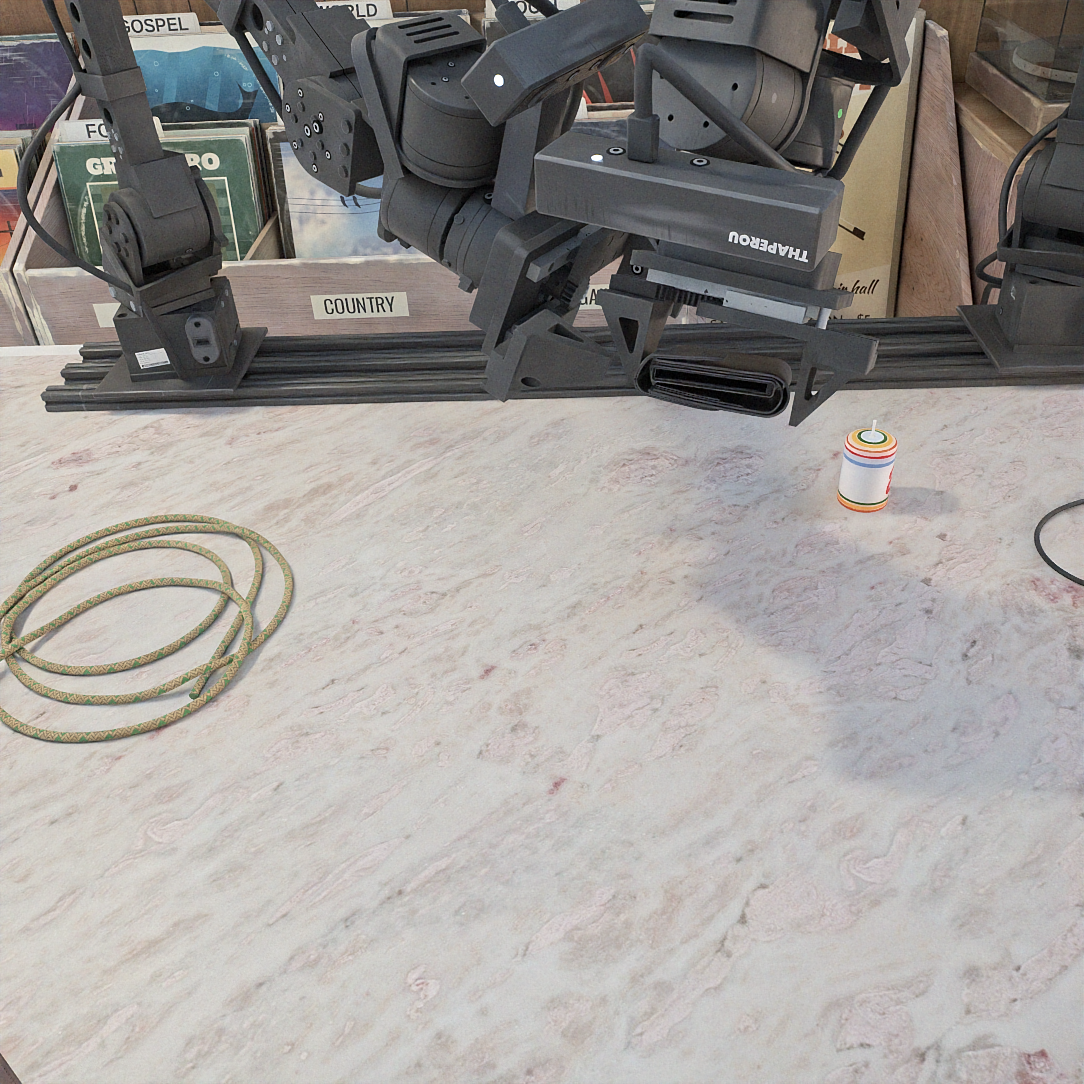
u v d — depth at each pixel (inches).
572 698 27.09
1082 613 28.79
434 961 21.30
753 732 25.86
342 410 39.91
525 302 22.78
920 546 31.51
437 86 21.18
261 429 39.03
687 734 25.91
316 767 25.61
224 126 68.02
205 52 73.46
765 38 16.91
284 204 68.68
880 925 21.48
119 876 23.32
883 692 26.74
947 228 72.66
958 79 78.80
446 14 22.26
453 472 36.03
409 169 22.40
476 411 39.36
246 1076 19.59
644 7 72.56
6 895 23.06
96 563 32.77
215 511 34.79
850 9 17.81
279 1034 20.22
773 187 15.85
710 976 20.76
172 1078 19.63
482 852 23.38
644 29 21.38
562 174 17.01
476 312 23.08
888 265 82.94
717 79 17.57
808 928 21.50
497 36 72.44
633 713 26.56
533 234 22.09
